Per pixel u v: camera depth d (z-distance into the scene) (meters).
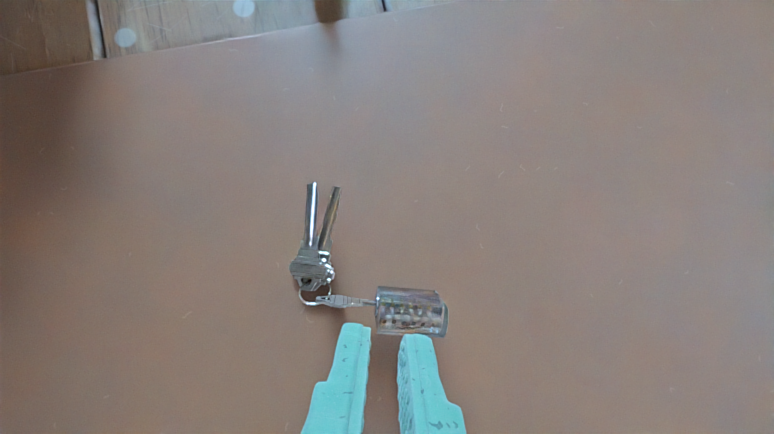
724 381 0.178
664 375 0.177
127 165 0.176
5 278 0.166
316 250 0.167
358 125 0.185
